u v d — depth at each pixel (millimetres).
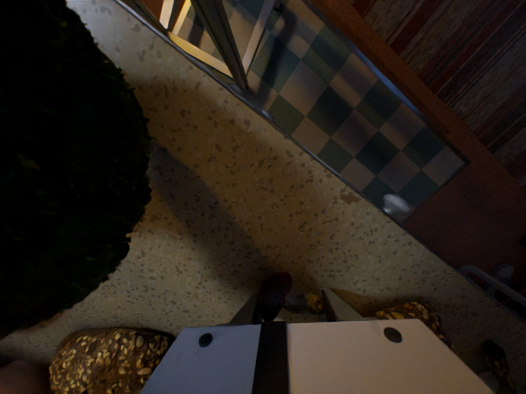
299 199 123
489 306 153
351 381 57
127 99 64
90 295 157
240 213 127
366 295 151
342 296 152
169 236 134
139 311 162
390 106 891
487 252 1173
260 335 78
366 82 857
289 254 138
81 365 143
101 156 54
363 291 150
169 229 132
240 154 113
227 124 107
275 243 135
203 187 121
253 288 151
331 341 72
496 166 983
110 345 150
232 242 135
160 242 136
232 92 101
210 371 66
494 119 900
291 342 74
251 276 146
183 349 77
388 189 1037
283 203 124
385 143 951
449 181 1014
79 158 51
